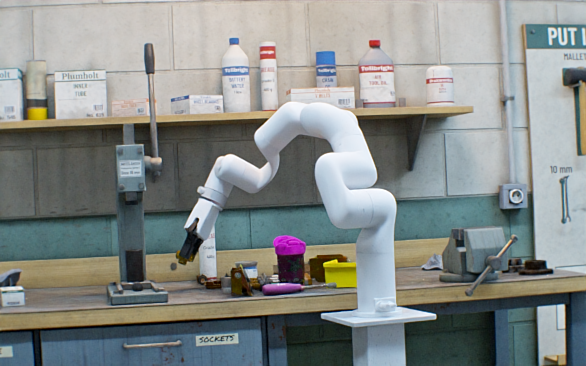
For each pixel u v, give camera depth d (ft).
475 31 12.196
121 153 9.676
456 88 12.148
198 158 11.588
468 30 12.179
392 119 12.001
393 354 8.836
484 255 9.587
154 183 11.496
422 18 12.073
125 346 9.066
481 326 12.207
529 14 12.328
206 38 11.607
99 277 11.308
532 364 12.321
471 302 9.890
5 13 11.193
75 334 9.113
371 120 11.955
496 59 12.243
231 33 11.659
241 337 9.387
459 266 9.894
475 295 9.759
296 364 11.785
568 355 10.139
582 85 12.190
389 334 8.826
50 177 11.286
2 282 10.322
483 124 12.210
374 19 11.966
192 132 11.575
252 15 11.703
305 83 11.813
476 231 9.671
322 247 11.768
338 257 10.656
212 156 11.617
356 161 8.941
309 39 11.832
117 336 9.182
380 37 11.978
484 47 12.216
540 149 12.263
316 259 10.623
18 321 8.982
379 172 11.969
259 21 11.717
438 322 12.100
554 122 12.299
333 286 9.770
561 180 12.310
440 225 12.104
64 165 11.314
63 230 11.311
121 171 9.679
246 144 11.688
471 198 12.183
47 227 11.278
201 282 10.850
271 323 9.498
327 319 9.052
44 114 11.001
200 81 11.592
